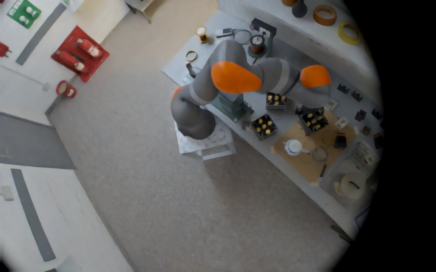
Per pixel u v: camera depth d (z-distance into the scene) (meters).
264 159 1.870
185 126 1.051
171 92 2.472
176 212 2.076
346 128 0.935
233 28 1.349
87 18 2.724
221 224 1.874
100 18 2.858
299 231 1.594
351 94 0.948
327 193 0.905
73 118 3.074
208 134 1.339
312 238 1.534
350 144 0.911
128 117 2.641
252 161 1.909
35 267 1.275
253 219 1.774
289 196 1.703
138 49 2.885
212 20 1.435
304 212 1.619
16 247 1.281
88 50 2.868
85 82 3.143
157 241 2.074
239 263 1.717
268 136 1.058
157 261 2.016
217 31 1.359
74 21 2.627
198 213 1.986
